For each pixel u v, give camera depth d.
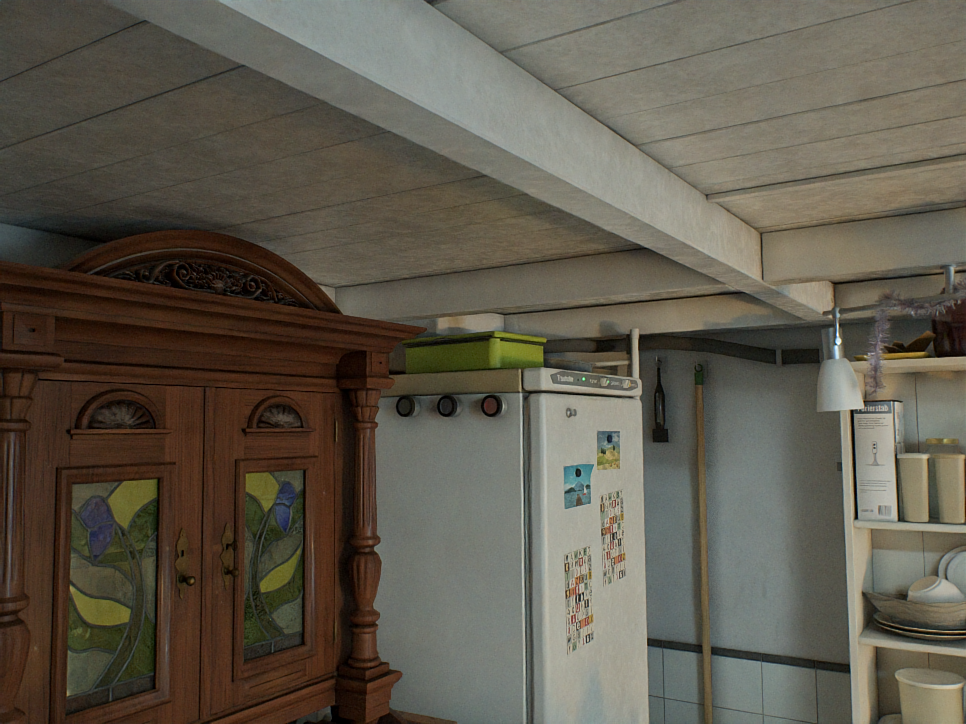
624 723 2.275
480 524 2.062
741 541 2.558
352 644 1.873
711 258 1.467
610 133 1.108
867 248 1.605
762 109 1.056
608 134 1.103
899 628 2.092
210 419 1.611
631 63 0.913
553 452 2.015
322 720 2.006
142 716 1.465
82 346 1.409
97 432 1.410
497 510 2.038
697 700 2.593
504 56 0.893
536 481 1.986
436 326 2.579
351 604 1.925
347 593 1.916
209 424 1.609
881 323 1.689
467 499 2.086
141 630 1.486
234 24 0.608
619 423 2.343
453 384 2.129
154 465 1.503
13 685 1.214
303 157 1.220
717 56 0.900
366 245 1.802
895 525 2.073
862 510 2.130
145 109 1.031
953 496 2.241
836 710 2.381
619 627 2.278
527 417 2.021
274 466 1.744
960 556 2.185
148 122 1.074
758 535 2.532
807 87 0.989
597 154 1.071
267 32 0.620
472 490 2.080
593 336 2.730
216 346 1.626
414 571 2.160
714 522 2.605
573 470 2.096
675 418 2.692
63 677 1.350
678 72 0.940
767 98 1.021
